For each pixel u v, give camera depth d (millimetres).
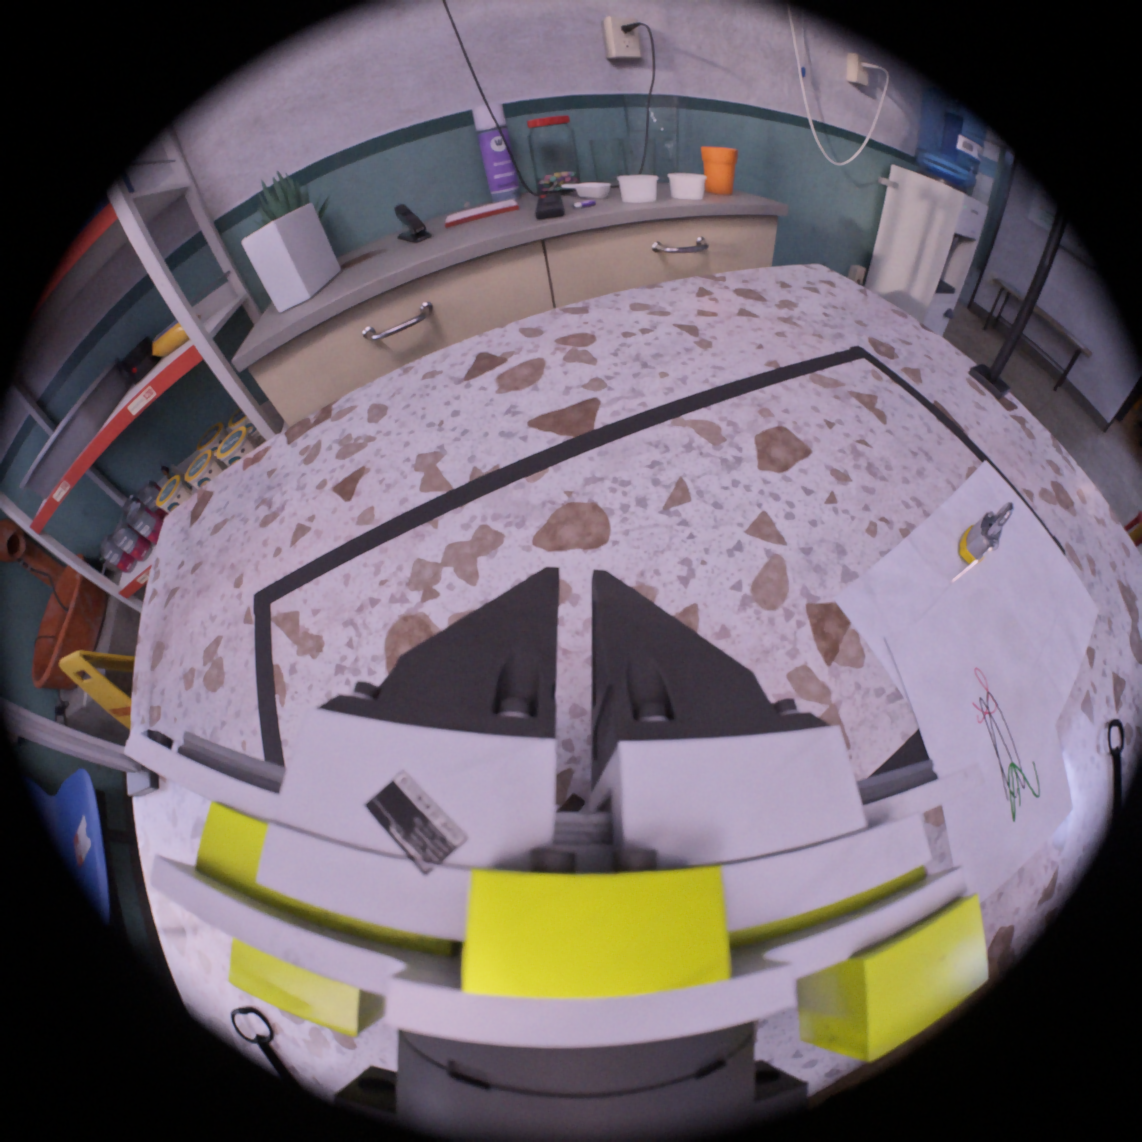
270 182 419
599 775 74
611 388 359
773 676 210
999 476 257
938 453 280
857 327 403
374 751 51
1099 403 1070
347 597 273
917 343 384
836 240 1018
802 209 889
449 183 610
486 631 84
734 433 312
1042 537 216
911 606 215
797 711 65
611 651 81
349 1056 92
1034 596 193
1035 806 118
